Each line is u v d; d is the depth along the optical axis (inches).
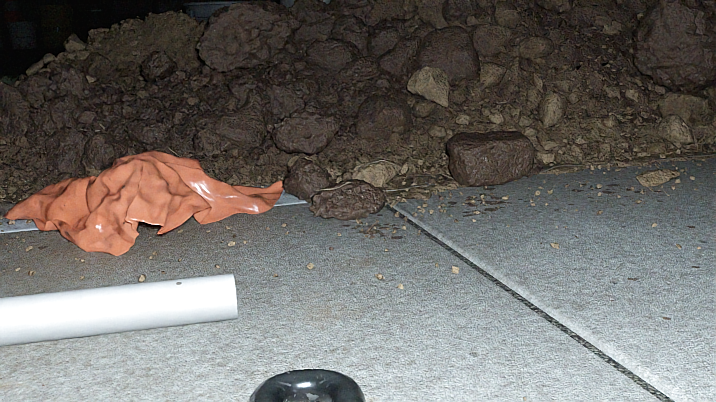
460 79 36.29
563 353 14.13
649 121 35.42
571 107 34.96
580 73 36.16
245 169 31.10
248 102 33.74
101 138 30.35
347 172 29.27
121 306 15.12
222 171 31.49
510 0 40.34
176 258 20.42
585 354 14.06
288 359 14.19
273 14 36.70
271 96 34.74
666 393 12.79
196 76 37.51
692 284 17.48
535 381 13.08
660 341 14.51
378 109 32.88
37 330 14.76
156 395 12.92
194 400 12.72
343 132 33.96
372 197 24.02
